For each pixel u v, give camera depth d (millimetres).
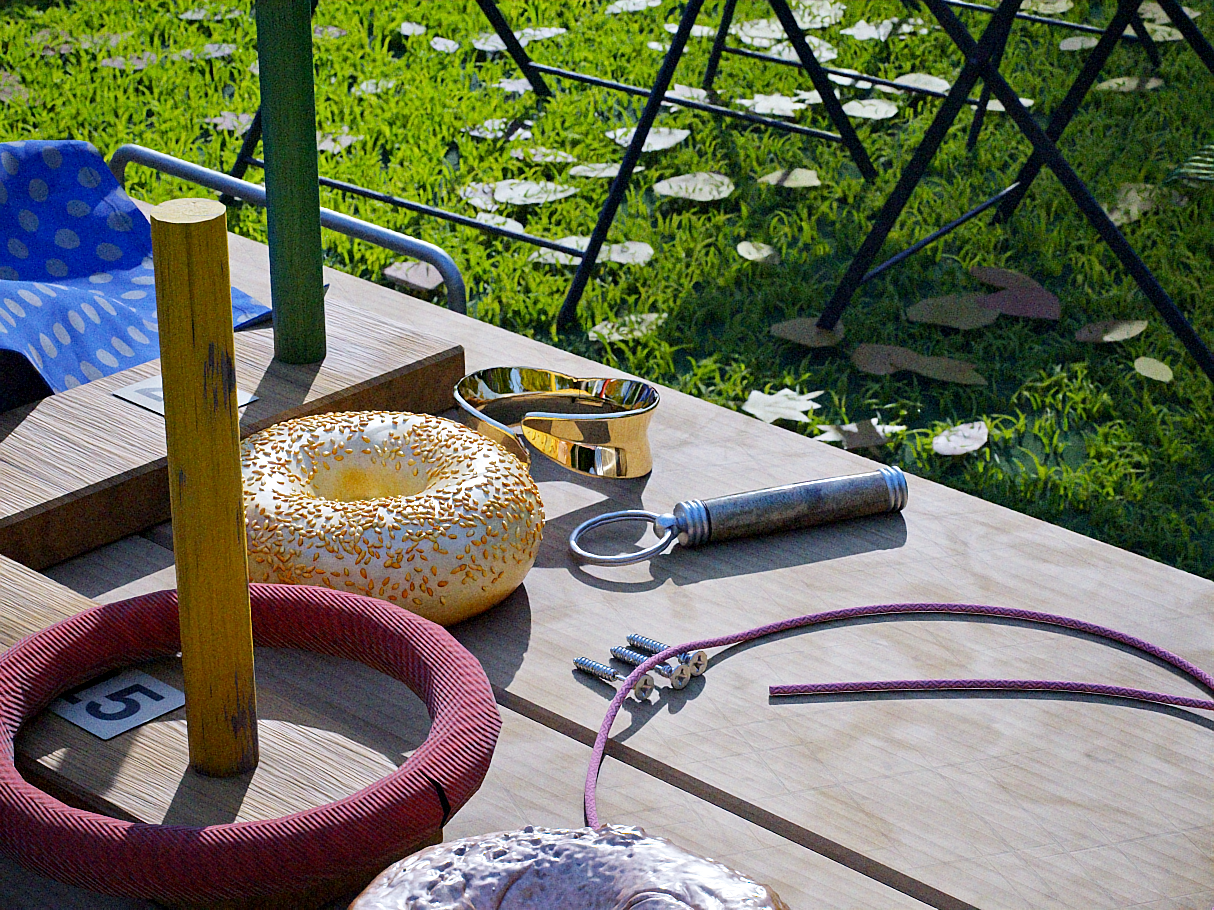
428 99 3898
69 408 980
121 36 4105
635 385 994
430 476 905
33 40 4099
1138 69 3980
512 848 695
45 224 1155
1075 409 2960
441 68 3991
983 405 2945
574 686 850
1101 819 782
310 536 860
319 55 4057
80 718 788
